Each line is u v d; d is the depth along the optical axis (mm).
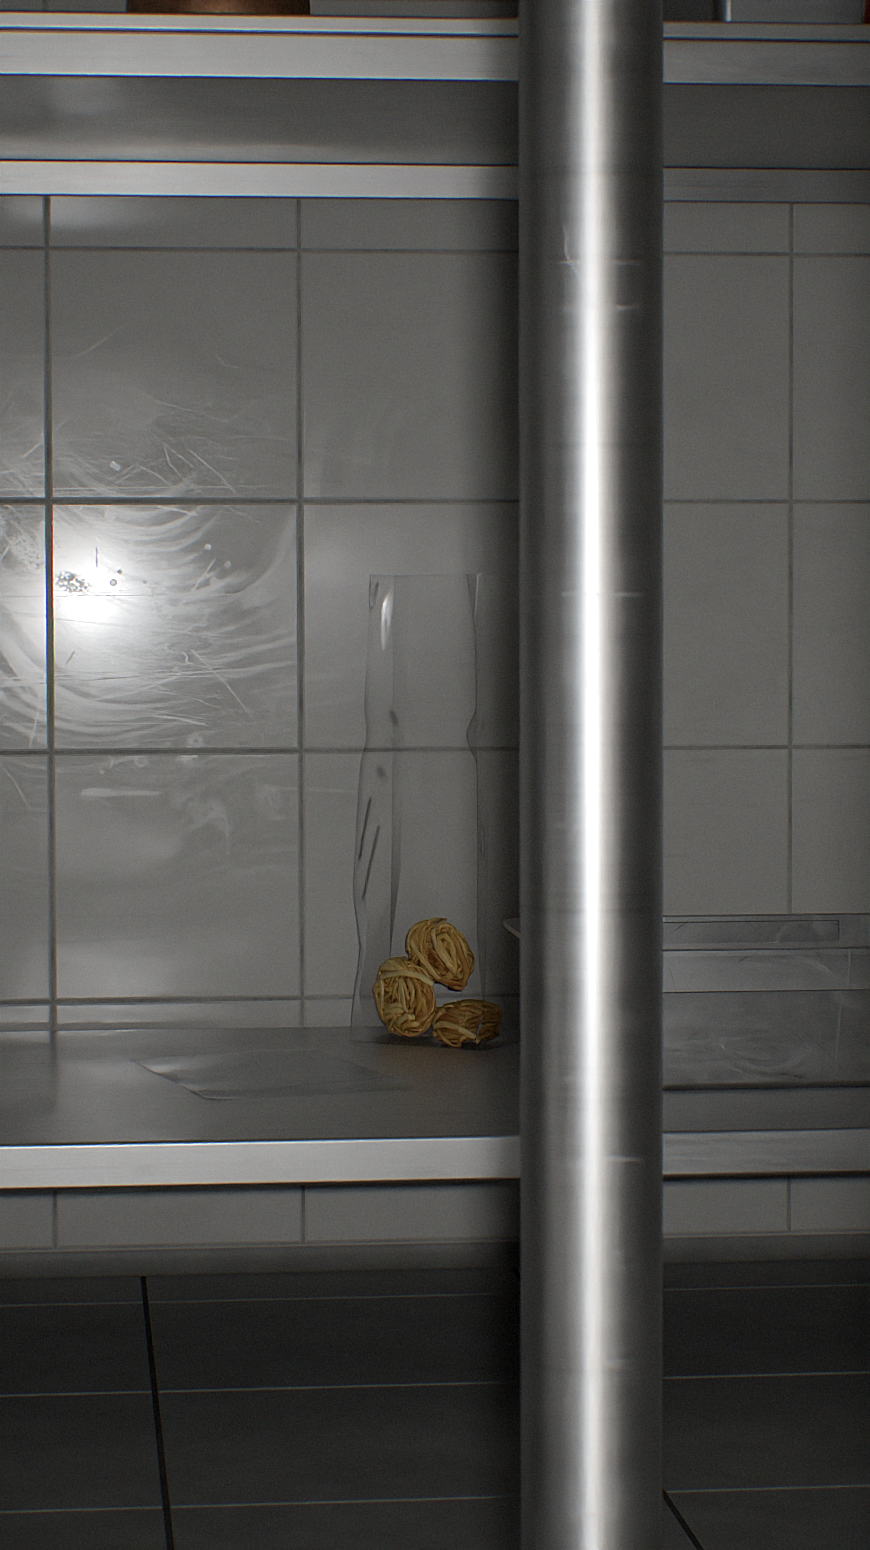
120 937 2718
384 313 2715
